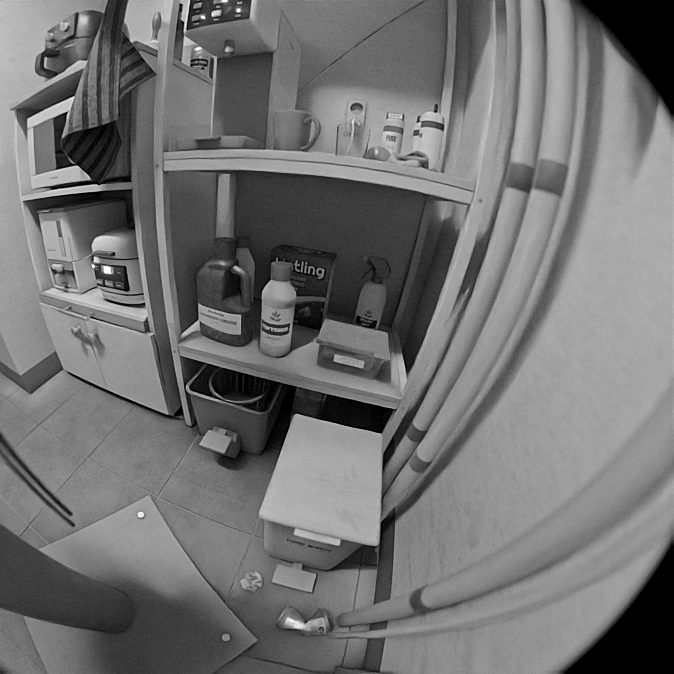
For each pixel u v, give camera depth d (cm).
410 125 63.4
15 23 31.2
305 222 87.1
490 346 27.5
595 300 17.6
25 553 18.8
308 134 49.0
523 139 20.9
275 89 49.8
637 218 11.3
